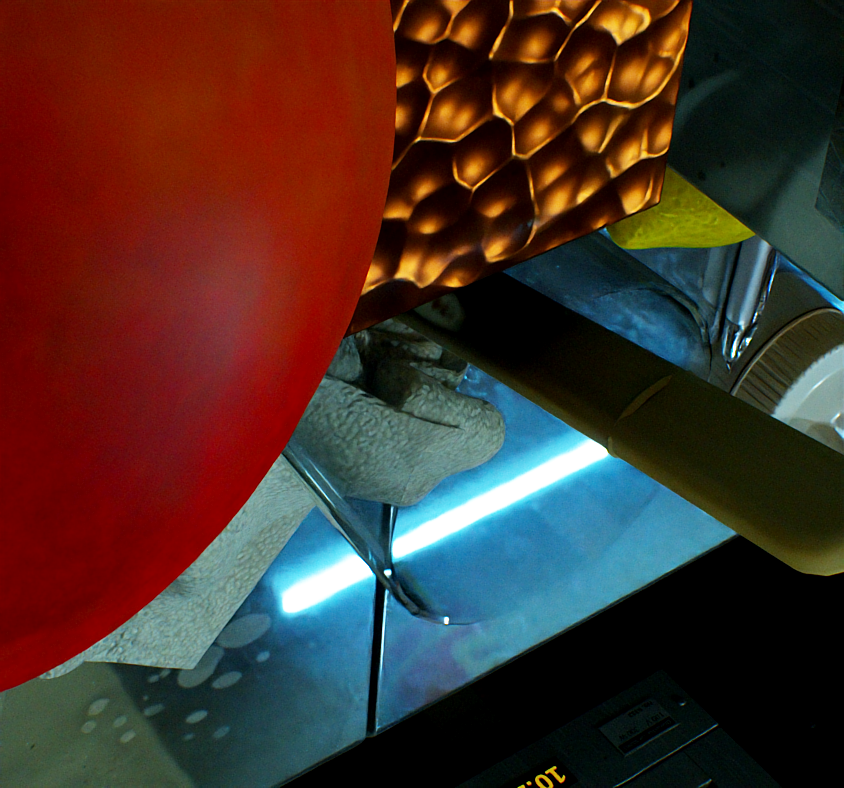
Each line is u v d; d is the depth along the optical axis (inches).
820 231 18.20
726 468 11.47
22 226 3.20
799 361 28.11
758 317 26.79
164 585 4.09
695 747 63.87
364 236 4.00
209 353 3.58
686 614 68.04
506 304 13.47
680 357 27.17
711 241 22.22
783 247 18.72
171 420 3.59
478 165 7.46
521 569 27.89
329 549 24.70
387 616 26.45
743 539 71.31
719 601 69.01
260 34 3.51
